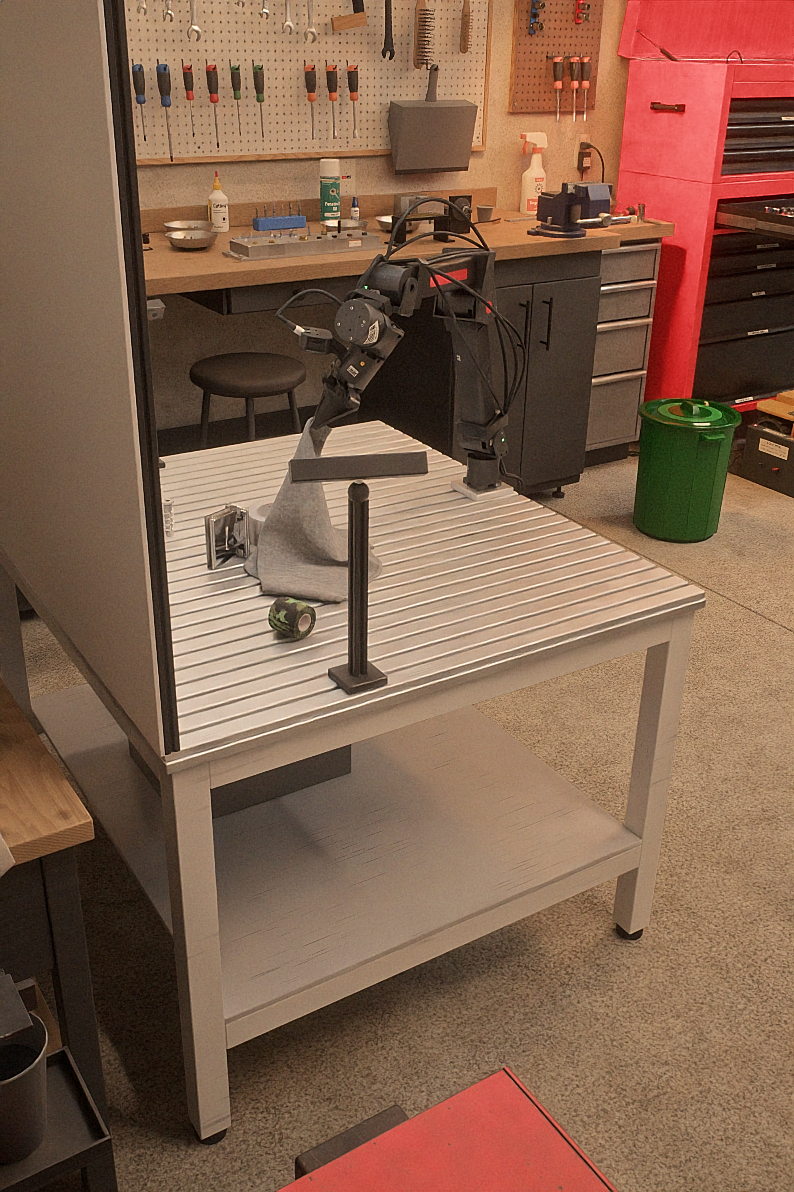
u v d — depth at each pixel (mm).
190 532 1992
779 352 4560
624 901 2087
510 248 3461
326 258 3189
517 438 3825
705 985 2016
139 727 1431
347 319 1685
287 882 1884
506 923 1886
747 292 4326
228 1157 1691
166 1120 1746
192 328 3732
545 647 1670
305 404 4071
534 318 3672
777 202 4206
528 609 1752
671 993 1998
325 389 1752
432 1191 667
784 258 4369
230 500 2130
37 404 1516
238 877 1892
